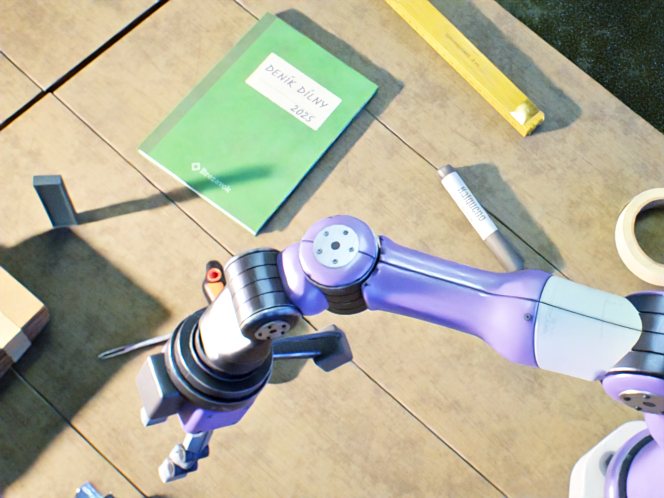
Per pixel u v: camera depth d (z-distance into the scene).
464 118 1.150
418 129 1.133
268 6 1.165
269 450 0.956
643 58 2.216
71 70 1.087
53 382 0.945
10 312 0.907
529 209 1.116
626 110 1.195
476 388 1.019
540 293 0.615
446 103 1.154
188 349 0.664
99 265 1.001
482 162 1.130
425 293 0.620
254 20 1.153
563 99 1.185
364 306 0.645
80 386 0.948
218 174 1.053
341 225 0.625
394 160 1.111
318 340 0.743
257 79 1.108
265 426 0.965
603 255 1.109
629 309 0.621
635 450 0.917
